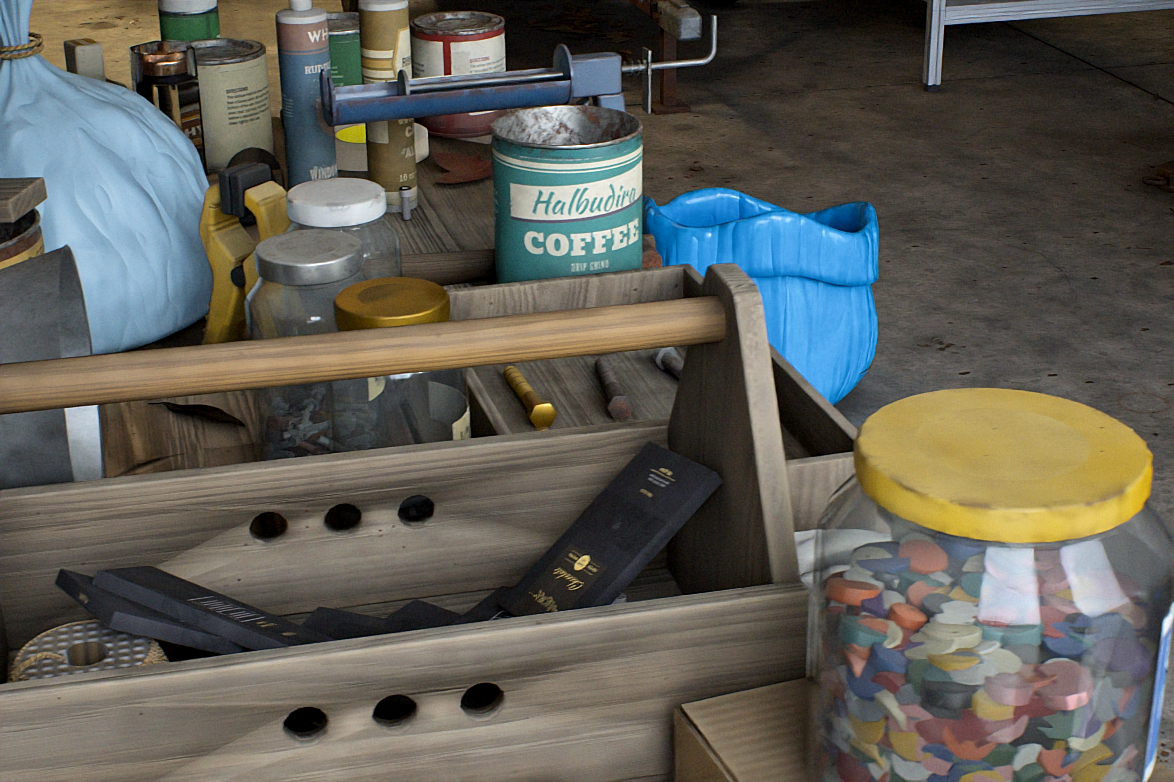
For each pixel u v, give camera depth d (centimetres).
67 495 111.3
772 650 100.4
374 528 116.8
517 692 97.7
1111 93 514.6
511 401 148.8
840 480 128.8
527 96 179.9
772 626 99.8
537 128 169.9
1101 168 451.7
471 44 216.3
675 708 97.6
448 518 117.8
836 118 494.4
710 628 99.0
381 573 118.2
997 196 432.7
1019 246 401.2
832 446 134.9
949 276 384.9
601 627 97.4
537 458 117.6
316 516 115.6
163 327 159.3
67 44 212.3
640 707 99.9
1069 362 343.2
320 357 99.4
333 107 173.9
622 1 628.6
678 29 462.7
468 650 96.1
